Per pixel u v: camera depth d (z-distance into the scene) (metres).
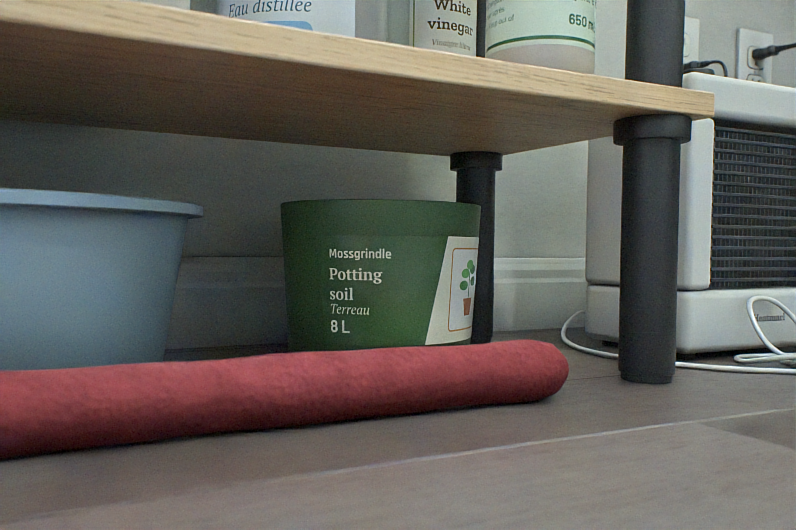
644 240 0.524
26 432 0.322
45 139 0.632
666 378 0.529
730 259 0.653
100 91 0.461
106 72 0.409
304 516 0.262
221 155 0.702
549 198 0.889
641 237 0.525
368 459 0.332
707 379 0.550
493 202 0.734
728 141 0.647
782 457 0.347
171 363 0.364
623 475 0.314
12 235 0.372
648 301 0.524
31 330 0.385
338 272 0.527
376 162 0.779
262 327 0.713
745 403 0.467
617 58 0.933
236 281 0.702
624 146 0.539
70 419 0.329
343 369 0.391
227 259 0.702
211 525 0.253
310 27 0.532
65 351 0.399
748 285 0.711
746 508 0.278
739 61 1.030
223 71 0.401
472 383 0.426
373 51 0.399
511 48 0.491
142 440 0.352
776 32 1.072
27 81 0.437
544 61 0.483
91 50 0.363
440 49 0.644
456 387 0.421
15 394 0.322
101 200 0.388
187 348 0.679
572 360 0.634
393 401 0.403
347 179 0.764
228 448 0.348
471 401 0.434
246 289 0.705
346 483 0.298
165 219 0.446
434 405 0.420
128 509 0.268
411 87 0.435
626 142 0.536
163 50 0.360
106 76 0.419
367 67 0.398
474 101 0.474
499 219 0.856
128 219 0.415
